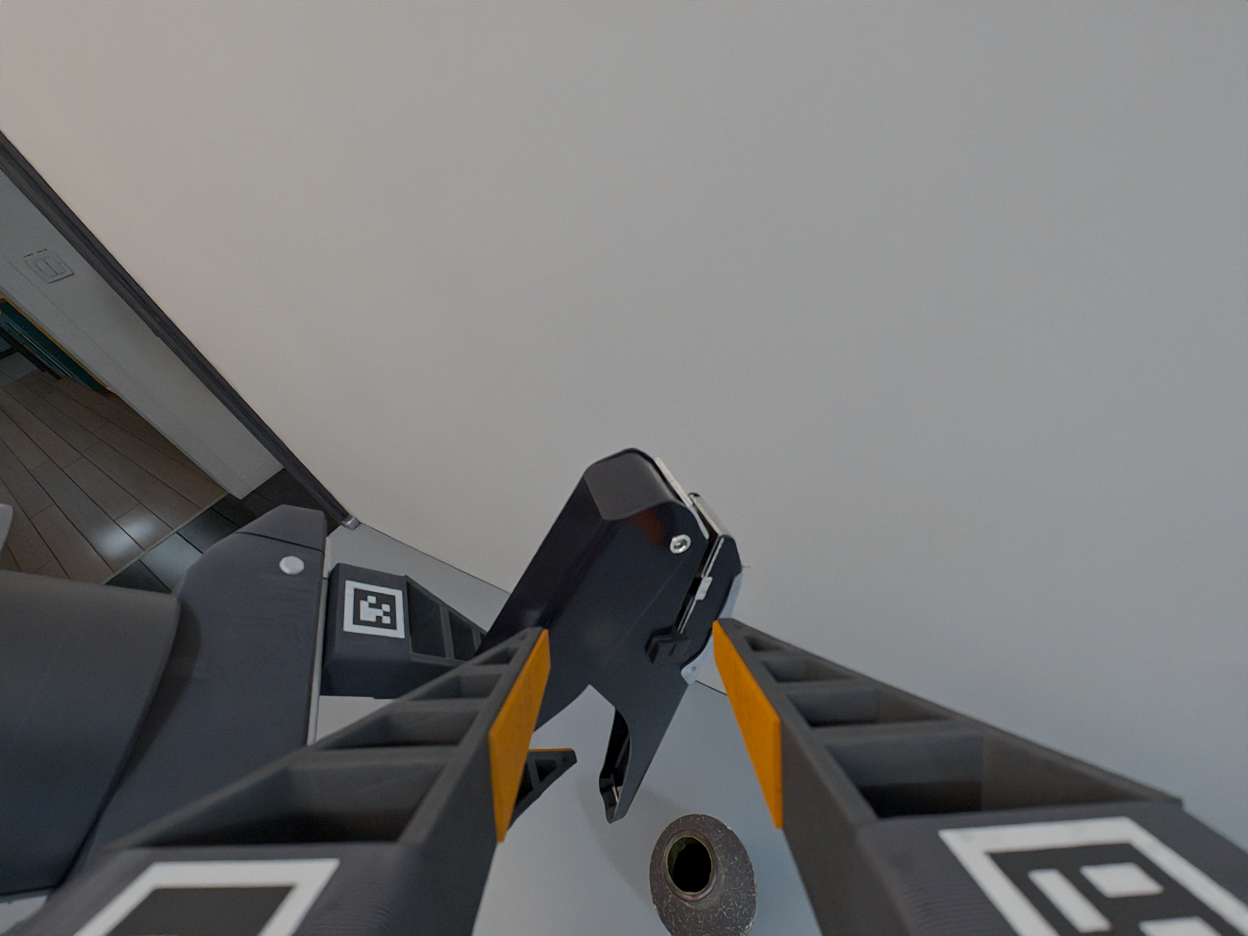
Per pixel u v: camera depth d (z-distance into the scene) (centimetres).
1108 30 9.1
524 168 17.8
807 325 16.5
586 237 18.6
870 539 22.3
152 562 207.9
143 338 187.9
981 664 24.5
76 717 7.0
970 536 19.3
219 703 9.1
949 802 5.7
